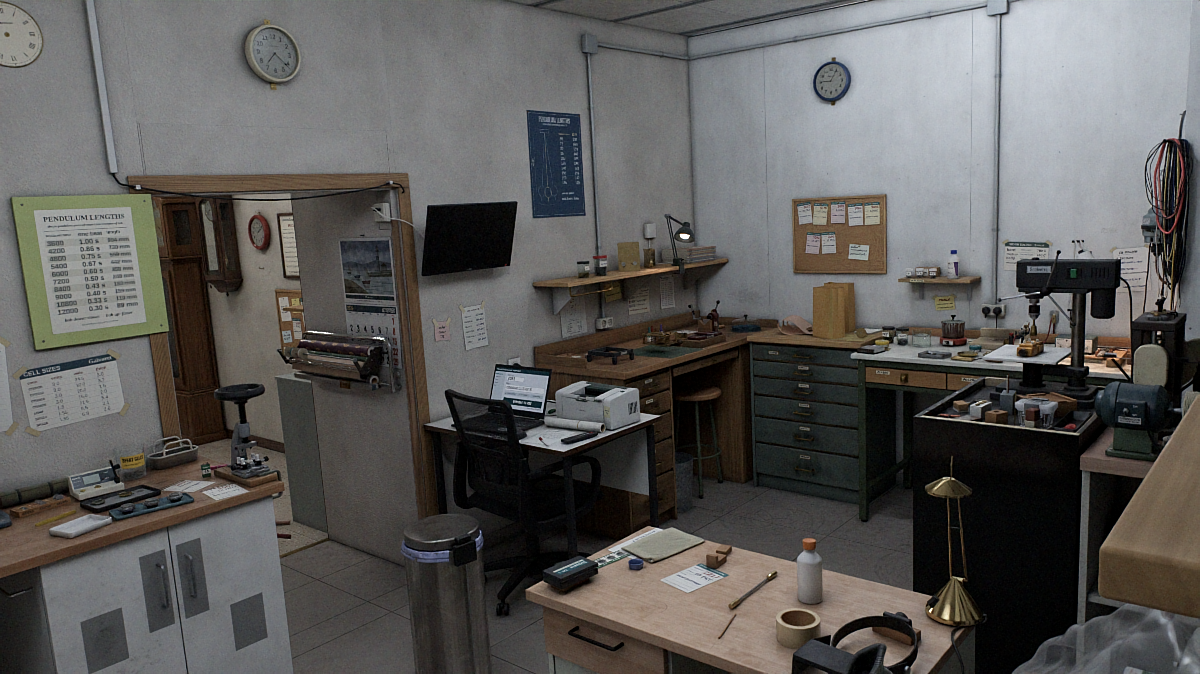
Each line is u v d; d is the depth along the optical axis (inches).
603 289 197.91
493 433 152.06
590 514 180.48
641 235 209.00
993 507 97.37
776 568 88.90
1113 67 160.69
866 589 83.12
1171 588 9.28
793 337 193.04
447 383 165.66
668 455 182.29
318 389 179.44
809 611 75.42
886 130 189.74
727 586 85.40
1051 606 94.98
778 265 211.96
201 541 105.94
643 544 96.02
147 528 100.38
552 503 147.06
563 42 184.39
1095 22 161.42
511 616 145.98
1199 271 135.45
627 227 204.71
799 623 75.85
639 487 161.18
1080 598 92.61
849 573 155.27
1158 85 156.66
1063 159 168.36
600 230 197.29
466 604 113.97
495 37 169.71
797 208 205.81
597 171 195.28
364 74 147.72
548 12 180.43
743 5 186.72
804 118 201.65
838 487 191.48
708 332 194.14
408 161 155.69
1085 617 92.76
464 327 167.92
